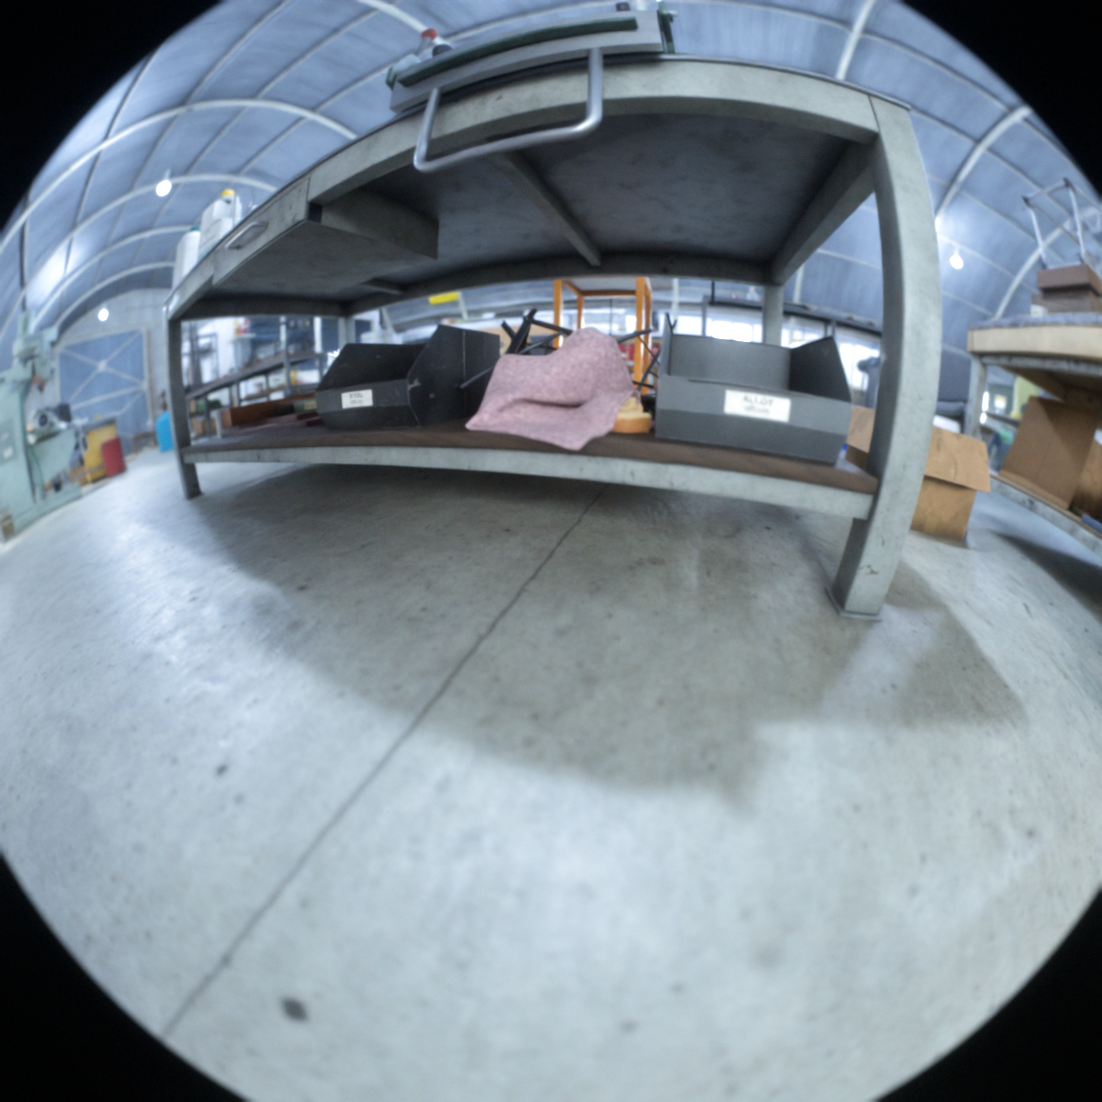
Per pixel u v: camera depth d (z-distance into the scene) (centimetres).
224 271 57.5
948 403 104.3
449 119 33.5
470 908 16.9
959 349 435.6
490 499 94.3
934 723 26.1
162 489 128.1
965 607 45.2
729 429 48.1
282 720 29.3
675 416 49.3
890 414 36.3
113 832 9.7
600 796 25.9
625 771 28.1
